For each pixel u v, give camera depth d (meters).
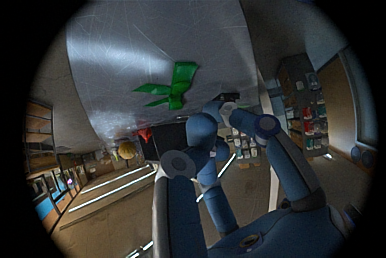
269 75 1.847
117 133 0.286
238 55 0.084
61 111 0.589
